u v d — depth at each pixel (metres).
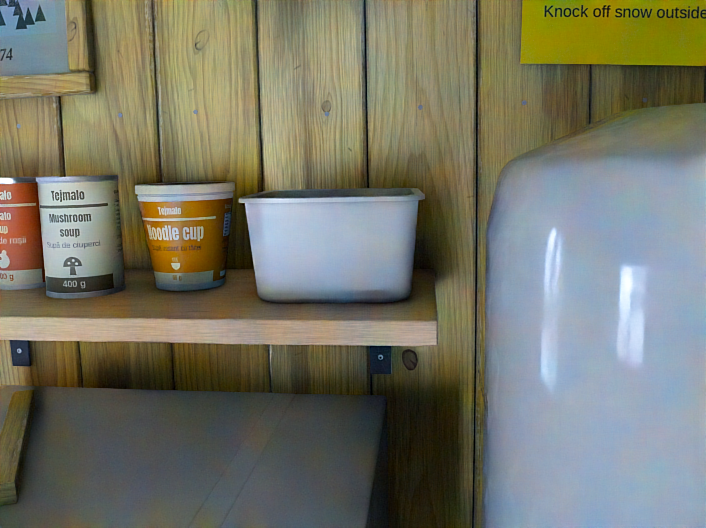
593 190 0.310
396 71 0.702
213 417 0.644
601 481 0.313
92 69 0.729
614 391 0.302
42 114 0.754
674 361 0.280
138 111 0.740
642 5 0.659
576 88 0.684
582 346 0.315
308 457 0.553
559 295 0.326
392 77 0.704
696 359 0.273
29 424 0.608
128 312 0.539
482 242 0.719
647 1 0.658
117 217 0.625
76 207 0.591
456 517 0.769
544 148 0.385
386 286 0.548
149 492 0.496
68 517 0.459
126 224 0.761
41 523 0.451
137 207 0.757
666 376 0.283
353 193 0.674
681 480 0.282
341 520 0.453
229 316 0.518
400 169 0.717
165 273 0.621
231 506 0.475
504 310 0.379
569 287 0.319
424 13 0.690
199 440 0.590
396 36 0.697
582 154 0.331
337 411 0.654
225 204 0.627
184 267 0.616
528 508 0.361
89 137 0.751
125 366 0.788
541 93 0.689
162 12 0.720
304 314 0.520
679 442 0.282
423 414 0.755
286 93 0.718
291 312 0.528
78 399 0.698
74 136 0.753
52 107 0.751
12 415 0.604
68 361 0.796
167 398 0.699
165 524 0.450
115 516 0.461
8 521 0.453
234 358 0.770
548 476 0.344
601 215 0.305
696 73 0.668
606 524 0.312
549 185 0.338
